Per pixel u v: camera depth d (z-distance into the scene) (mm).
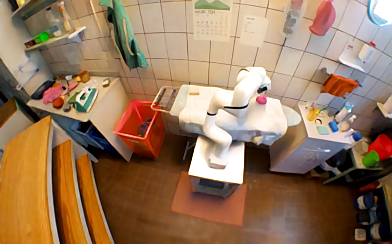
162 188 1441
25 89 1042
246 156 1664
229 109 638
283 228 1120
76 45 1027
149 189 1429
